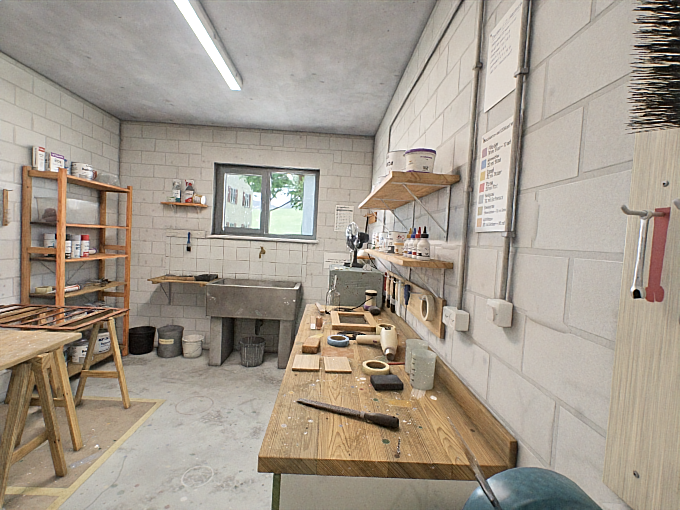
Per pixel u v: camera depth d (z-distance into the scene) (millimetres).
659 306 417
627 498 446
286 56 2134
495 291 888
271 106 2979
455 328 1033
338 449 774
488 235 941
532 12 788
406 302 1660
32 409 2344
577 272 601
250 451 2026
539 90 743
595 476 538
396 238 1666
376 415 888
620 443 460
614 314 519
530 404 713
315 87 2552
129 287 3412
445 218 1280
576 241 607
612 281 526
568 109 648
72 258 2693
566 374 614
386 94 2605
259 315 3223
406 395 1067
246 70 2347
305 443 790
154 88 2735
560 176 659
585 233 587
